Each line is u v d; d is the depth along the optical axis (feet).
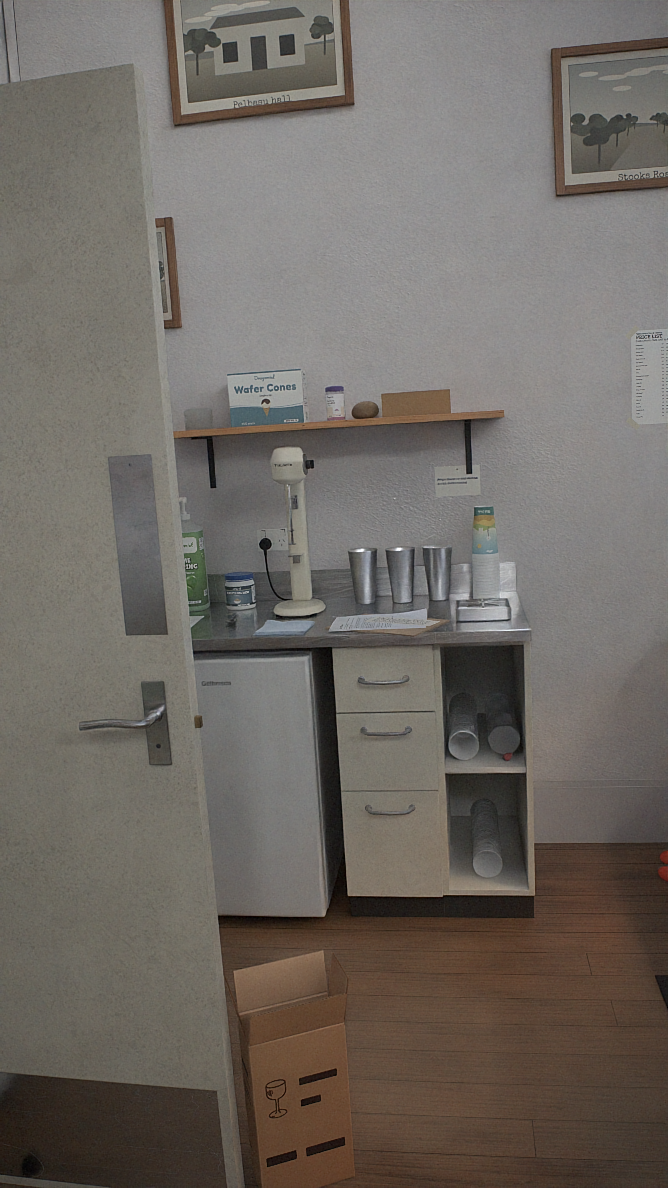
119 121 4.478
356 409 9.536
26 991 5.550
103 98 4.471
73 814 5.254
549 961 8.115
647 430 9.494
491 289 9.453
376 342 9.716
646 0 8.736
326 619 9.042
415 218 9.426
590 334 9.398
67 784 5.223
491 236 9.355
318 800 8.703
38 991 5.534
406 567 9.561
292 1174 5.673
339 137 9.380
